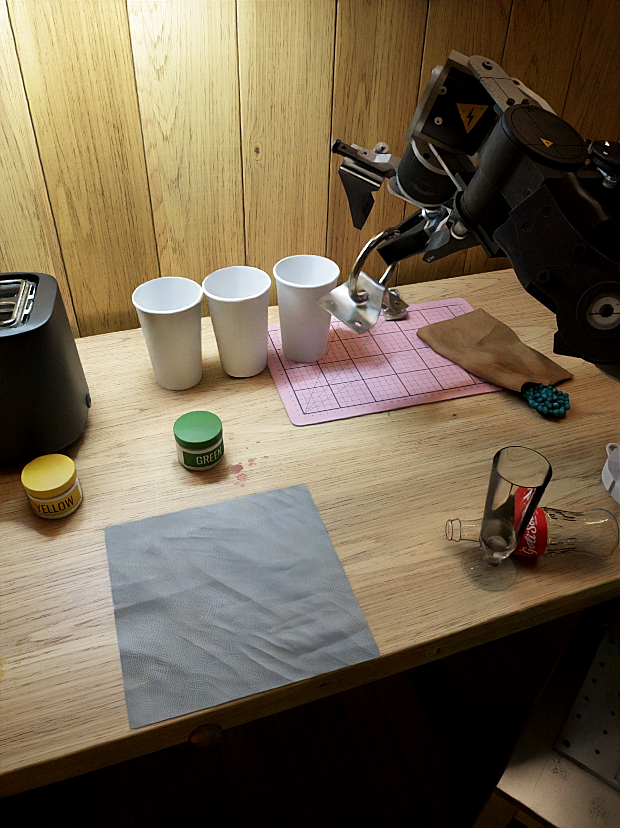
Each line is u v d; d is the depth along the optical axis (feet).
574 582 2.225
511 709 4.350
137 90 2.750
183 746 4.107
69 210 2.959
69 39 2.544
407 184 1.879
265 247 3.410
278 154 3.125
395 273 3.792
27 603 2.106
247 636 2.039
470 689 4.445
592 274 1.267
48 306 2.349
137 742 1.831
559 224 1.320
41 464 2.363
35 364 2.309
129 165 2.926
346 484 2.548
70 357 2.516
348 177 2.024
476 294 3.677
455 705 4.358
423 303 3.568
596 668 2.887
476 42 3.100
